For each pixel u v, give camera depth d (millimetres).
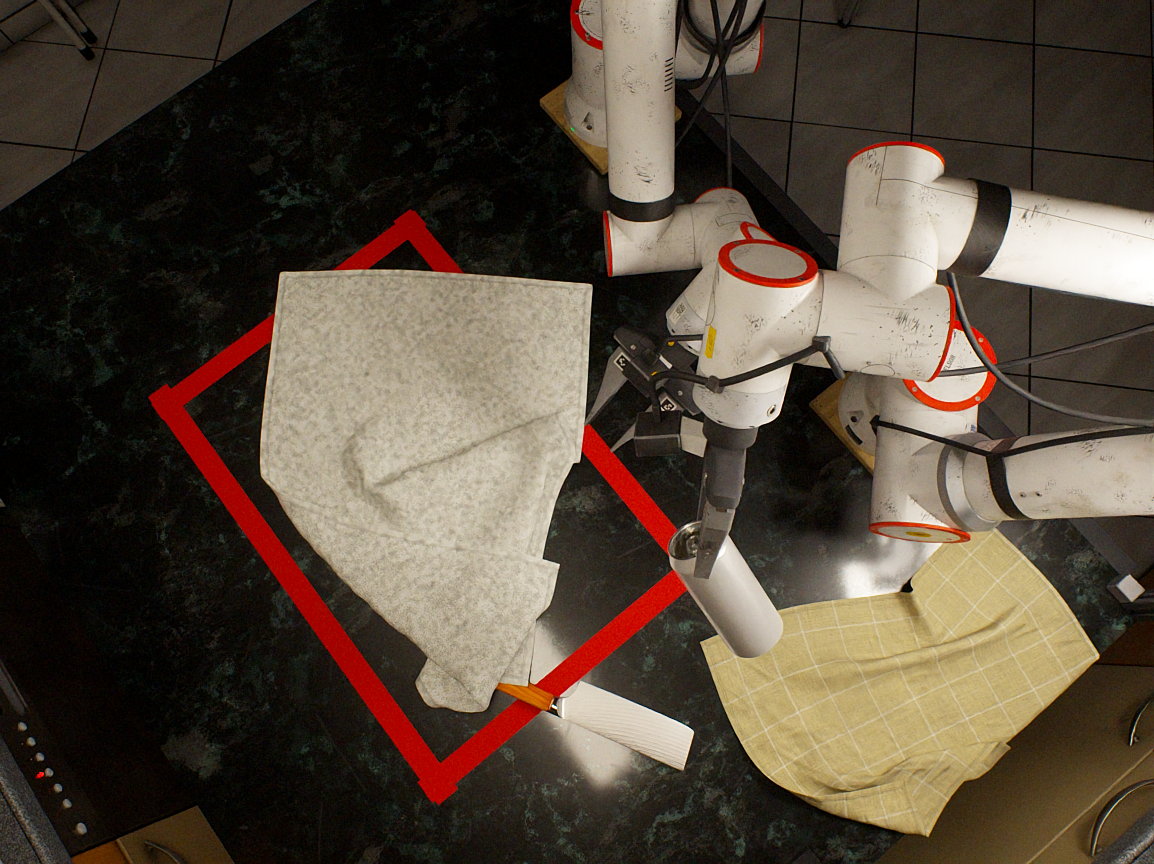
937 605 1212
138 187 1385
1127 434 809
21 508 1267
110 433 1292
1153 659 1511
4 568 1473
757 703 1186
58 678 1400
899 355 690
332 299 1331
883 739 1172
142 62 2344
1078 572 1220
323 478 1266
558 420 1271
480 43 1436
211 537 1253
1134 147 2235
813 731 1176
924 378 708
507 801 1163
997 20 2329
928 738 1172
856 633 1205
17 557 1535
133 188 1385
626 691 1194
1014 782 1470
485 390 1293
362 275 1339
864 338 686
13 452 1287
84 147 2287
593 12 1179
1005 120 2259
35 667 1364
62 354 1322
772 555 1233
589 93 1275
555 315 1318
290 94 1420
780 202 1363
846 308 684
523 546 1219
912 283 689
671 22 887
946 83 2287
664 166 979
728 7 1051
